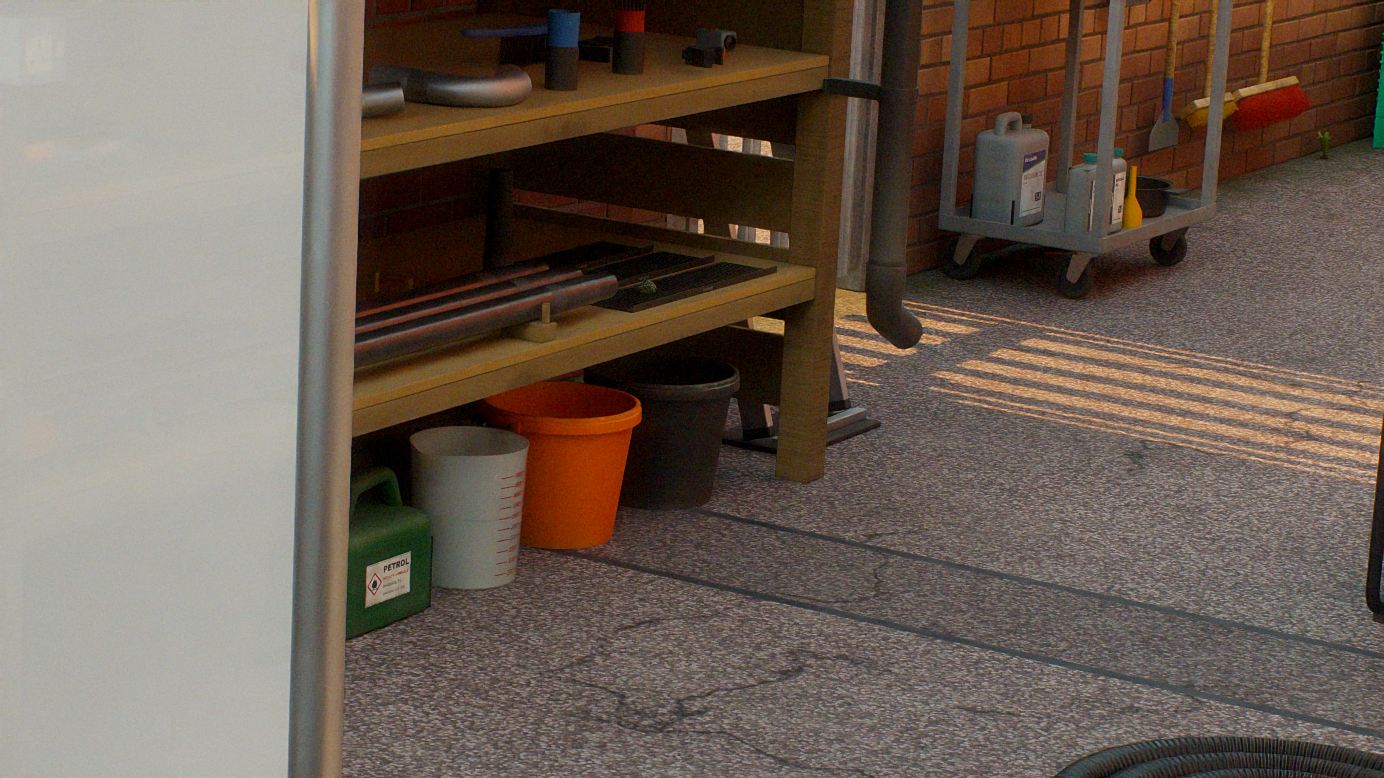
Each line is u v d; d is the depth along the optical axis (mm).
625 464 6030
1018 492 6522
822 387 6489
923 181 8494
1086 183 8291
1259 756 4914
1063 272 8368
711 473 6300
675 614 5634
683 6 6540
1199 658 5552
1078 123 9234
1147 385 7476
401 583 5500
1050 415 7152
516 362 5568
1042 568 6019
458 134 5320
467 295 5616
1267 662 5551
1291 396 7446
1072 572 6004
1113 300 8369
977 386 7379
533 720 5076
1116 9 8109
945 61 8496
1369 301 8528
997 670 5433
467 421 6834
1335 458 6919
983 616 5716
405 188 6597
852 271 8301
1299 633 5718
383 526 5452
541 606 5638
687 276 6239
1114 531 6284
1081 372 7567
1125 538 6241
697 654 5431
